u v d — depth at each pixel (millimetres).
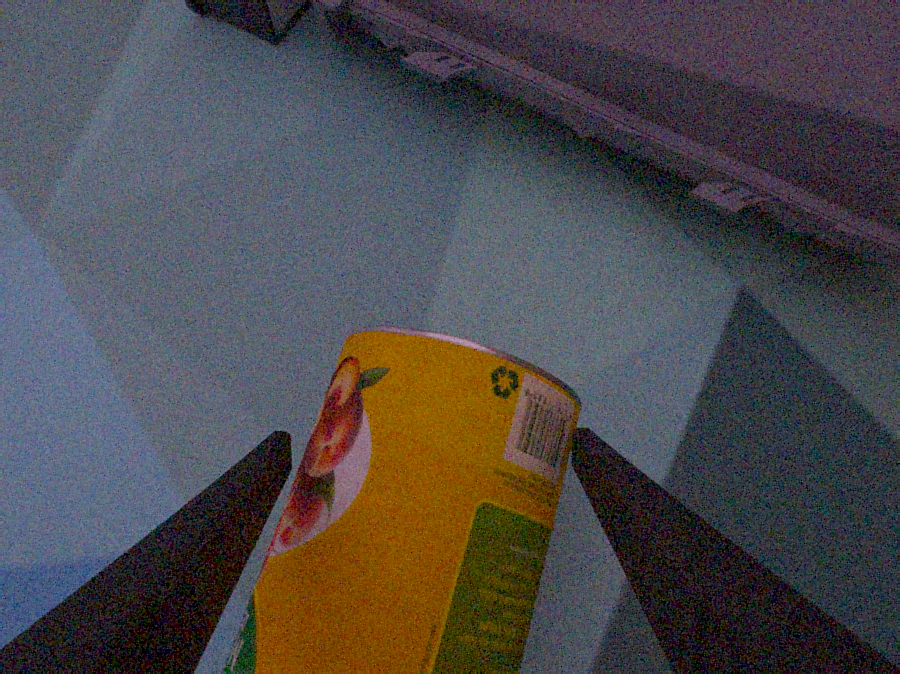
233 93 269
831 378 241
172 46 276
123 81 269
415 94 274
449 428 152
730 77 188
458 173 262
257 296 241
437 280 246
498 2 208
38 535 210
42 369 228
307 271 245
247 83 271
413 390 156
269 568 158
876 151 185
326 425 167
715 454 230
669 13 188
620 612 211
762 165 210
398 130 267
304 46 279
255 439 223
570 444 177
